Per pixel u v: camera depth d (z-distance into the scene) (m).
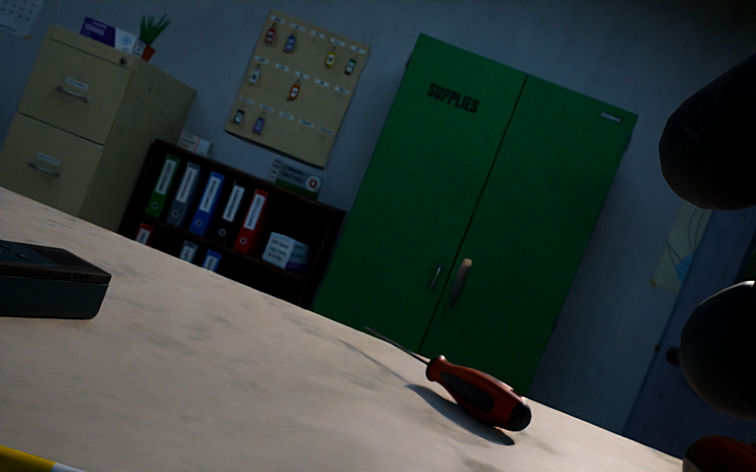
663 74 3.222
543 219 2.801
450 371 0.444
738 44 3.202
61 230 0.503
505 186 2.808
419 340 2.834
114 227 3.039
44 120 2.708
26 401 0.222
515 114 2.803
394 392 0.413
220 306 0.459
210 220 3.101
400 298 2.837
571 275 2.797
